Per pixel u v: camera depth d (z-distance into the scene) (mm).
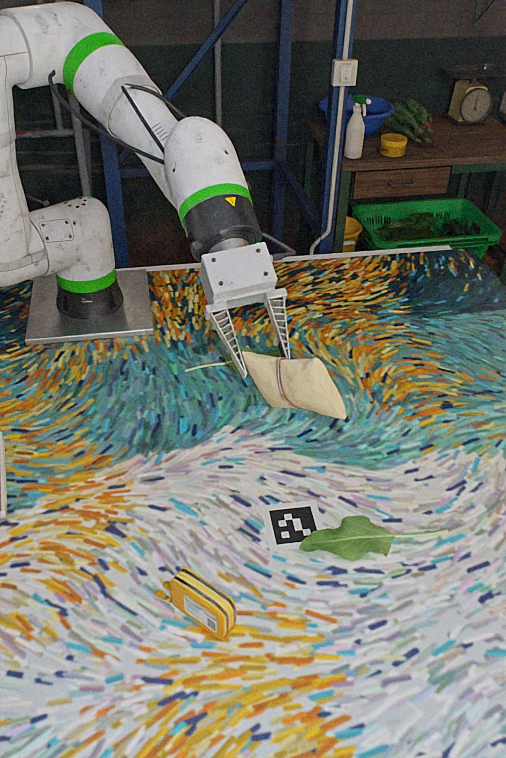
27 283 1710
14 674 909
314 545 1072
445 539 1101
